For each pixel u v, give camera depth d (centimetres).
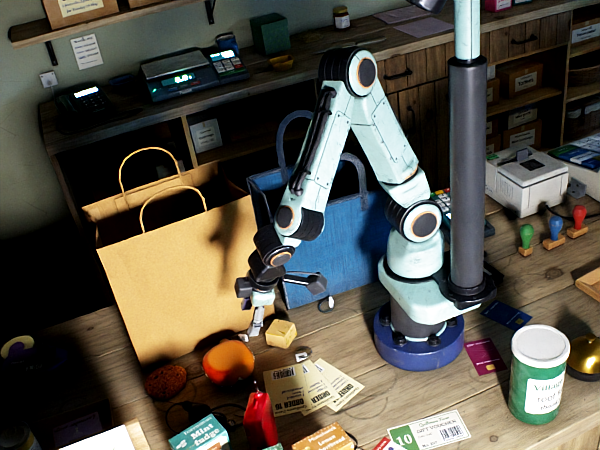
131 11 241.9
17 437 107.3
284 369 123.2
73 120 241.0
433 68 282.1
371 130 93.7
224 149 274.3
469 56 83.8
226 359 120.3
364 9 309.1
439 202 156.2
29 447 107.1
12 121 271.6
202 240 119.3
